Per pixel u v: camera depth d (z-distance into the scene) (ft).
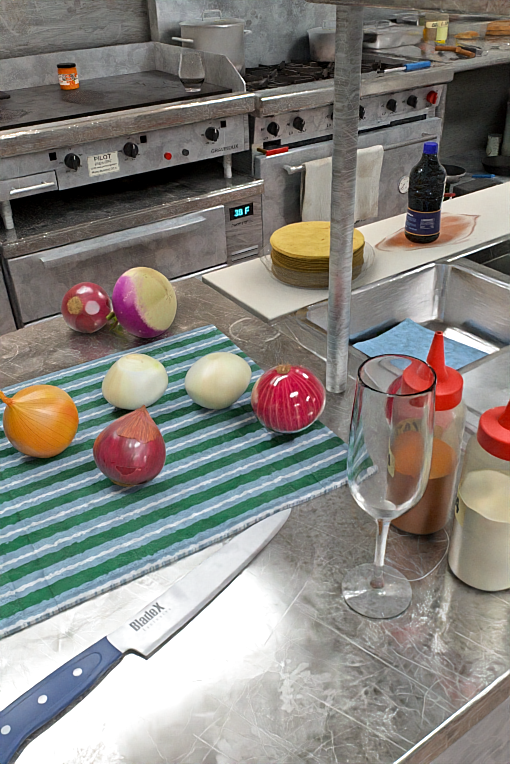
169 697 1.641
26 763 1.518
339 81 2.085
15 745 1.530
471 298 3.592
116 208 7.197
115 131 6.632
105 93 7.608
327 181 8.215
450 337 3.653
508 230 4.074
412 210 3.848
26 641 1.784
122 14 8.687
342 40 2.020
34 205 7.362
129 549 2.023
